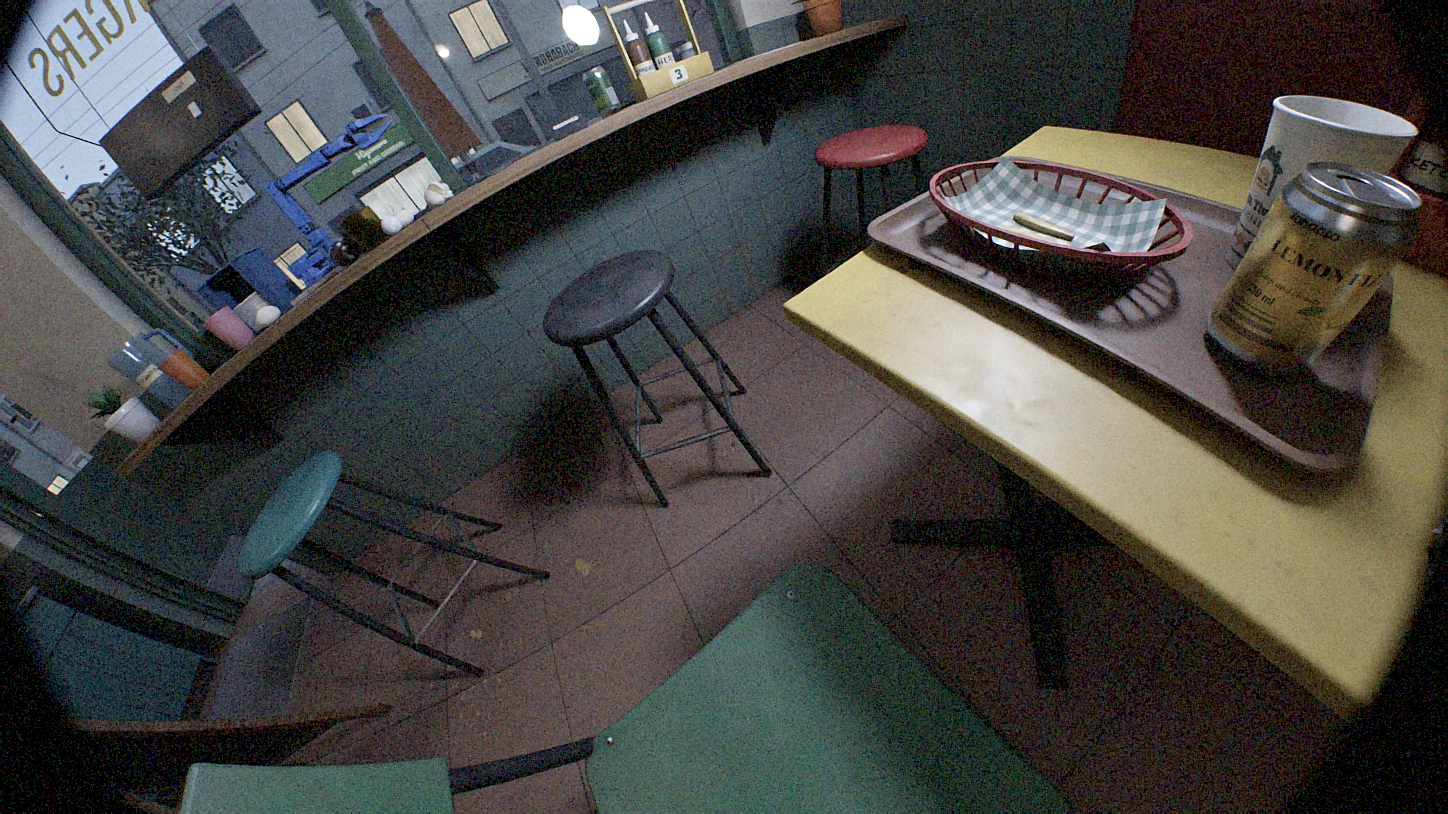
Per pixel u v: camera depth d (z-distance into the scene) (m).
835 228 1.649
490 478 1.331
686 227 1.291
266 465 0.894
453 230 0.927
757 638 0.363
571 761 0.284
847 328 0.295
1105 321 0.202
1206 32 0.380
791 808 0.231
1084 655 0.442
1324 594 0.061
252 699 0.763
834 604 0.364
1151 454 0.140
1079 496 0.146
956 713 0.248
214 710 0.729
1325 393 0.100
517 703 0.686
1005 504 0.697
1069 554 0.571
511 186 0.957
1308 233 0.086
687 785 0.266
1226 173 0.249
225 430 0.717
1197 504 0.114
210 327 0.533
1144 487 0.132
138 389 0.595
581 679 0.705
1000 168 0.323
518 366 1.228
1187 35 0.411
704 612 0.758
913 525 0.726
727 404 0.911
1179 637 0.380
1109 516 0.133
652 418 1.294
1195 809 0.202
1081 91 0.682
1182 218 0.181
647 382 1.086
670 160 1.144
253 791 0.090
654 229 1.236
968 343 0.240
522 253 1.061
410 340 1.003
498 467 1.365
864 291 0.322
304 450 0.951
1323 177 0.081
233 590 1.135
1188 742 0.271
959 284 0.285
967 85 0.936
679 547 0.901
